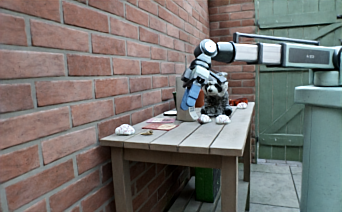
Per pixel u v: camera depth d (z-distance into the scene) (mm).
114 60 893
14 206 524
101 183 828
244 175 1612
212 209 1297
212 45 831
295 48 958
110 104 874
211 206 1328
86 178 754
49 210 617
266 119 2406
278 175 2184
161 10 1299
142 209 1116
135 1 1033
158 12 1264
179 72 1595
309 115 1163
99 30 805
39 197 589
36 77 580
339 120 1052
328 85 1075
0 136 494
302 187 1251
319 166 1128
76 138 712
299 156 2355
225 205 710
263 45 906
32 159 569
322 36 2135
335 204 1103
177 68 1557
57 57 640
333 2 2067
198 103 1442
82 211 735
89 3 755
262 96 2389
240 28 2368
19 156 537
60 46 648
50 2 611
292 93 2290
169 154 763
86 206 751
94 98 792
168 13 1397
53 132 629
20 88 538
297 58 968
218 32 2448
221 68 2487
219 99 1102
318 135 1119
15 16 523
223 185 704
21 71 539
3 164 501
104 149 842
